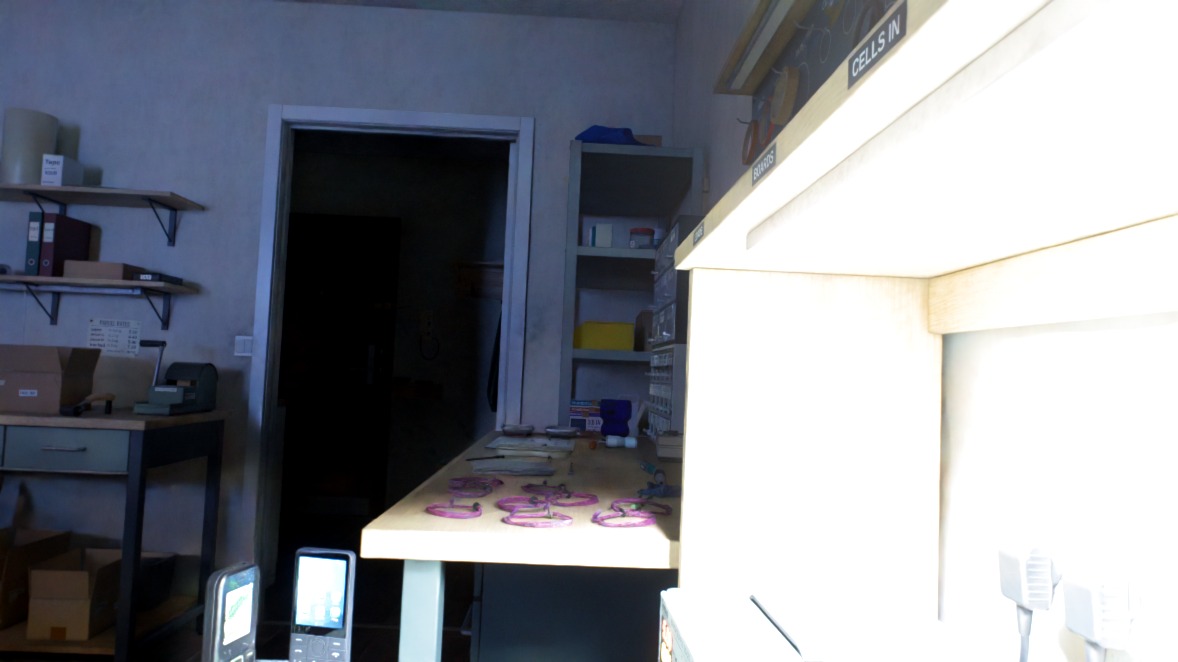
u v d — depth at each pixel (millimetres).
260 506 2997
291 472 5170
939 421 735
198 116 3056
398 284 5260
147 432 2413
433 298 5261
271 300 3026
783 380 732
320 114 3056
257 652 2730
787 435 730
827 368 734
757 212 484
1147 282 459
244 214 3041
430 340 5228
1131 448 518
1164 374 493
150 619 2627
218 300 3021
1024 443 639
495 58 3103
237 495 2984
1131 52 200
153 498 2974
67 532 2736
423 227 5285
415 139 4897
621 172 2393
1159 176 367
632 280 2701
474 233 5293
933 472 732
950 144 282
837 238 559
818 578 724
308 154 5289
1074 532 511
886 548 727
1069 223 477
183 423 2599
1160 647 434
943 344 785
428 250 5278
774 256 652
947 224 495
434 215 5291
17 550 2501
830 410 732
